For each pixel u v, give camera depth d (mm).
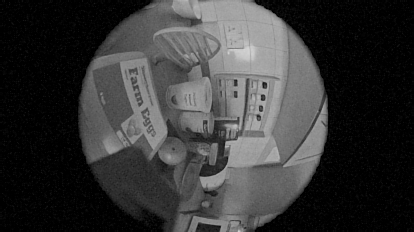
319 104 148
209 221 350
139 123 92
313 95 179
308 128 216
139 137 91
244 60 405
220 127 428
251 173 959
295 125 320
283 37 239
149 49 155
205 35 113
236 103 569
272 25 223
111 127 57
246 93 512
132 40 104
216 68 473
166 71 232
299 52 195
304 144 240
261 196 663
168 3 135
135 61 74
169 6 147
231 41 343
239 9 224
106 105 51
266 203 561
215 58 439
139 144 90
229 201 725
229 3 211
